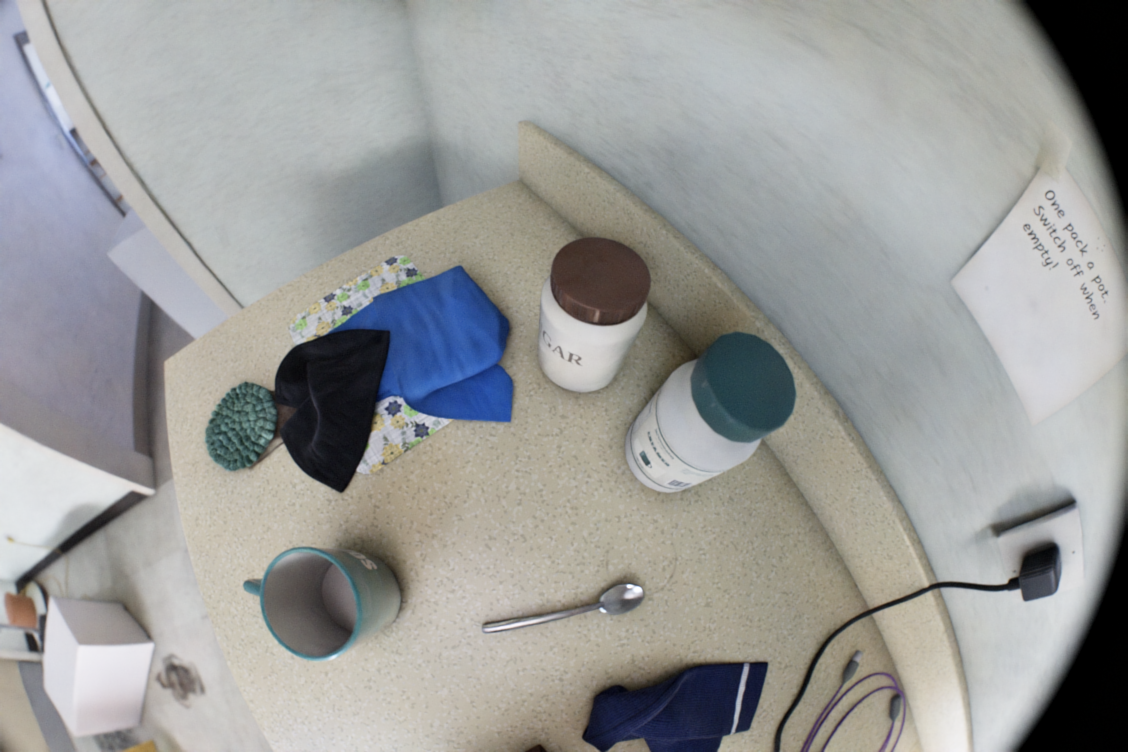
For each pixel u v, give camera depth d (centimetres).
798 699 19.8
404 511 31.9
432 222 49.1
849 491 24.0
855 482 23.1
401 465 33.9
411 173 88.8
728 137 22.9
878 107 11.2
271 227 77.8
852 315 20.5
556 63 33.8
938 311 13.4
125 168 42.6
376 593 23.0
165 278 84.5
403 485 33.0
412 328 38.8
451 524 31.3
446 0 41.2
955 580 13.3
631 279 26.7
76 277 102.5
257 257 81.5
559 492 32.3
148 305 167.6
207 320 106.0
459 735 22.1
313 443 34.0
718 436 20.5
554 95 37.7
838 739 15.9
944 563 14.9
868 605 23.0
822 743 16.3
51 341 79.7
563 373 33.9
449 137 72.0
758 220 24.9
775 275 26.0
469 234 47.6
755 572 27.4
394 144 79.3
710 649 24.5
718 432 20.0
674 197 31.9
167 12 26.4
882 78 9.7
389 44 57.8
